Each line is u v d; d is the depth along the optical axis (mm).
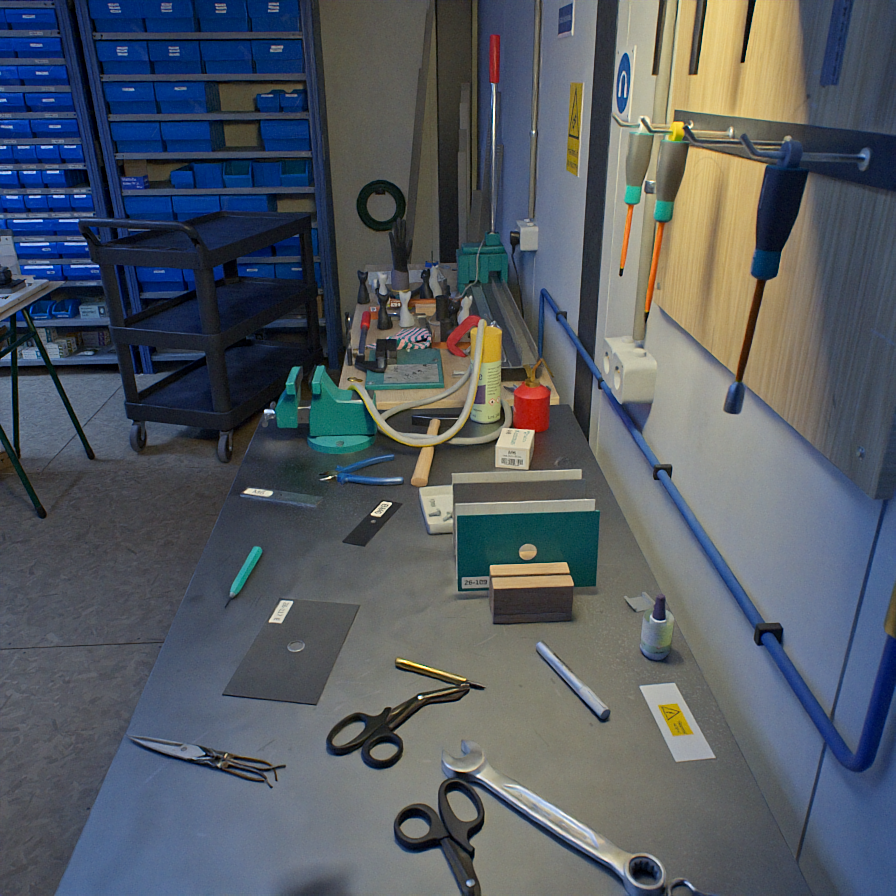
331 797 836
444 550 1268
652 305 1319
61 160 4175
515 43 2878
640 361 1310
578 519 1110
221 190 4261
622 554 1253
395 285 2927
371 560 1244
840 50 608
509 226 3212
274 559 1250
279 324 4582
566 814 799
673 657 1030
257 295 4057
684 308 1111
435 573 1210
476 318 2179
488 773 847
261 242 3600
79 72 3993
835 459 722
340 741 906
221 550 1275
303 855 774
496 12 3447
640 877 749
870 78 651
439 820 797
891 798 684
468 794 833
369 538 1300
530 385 1662
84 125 4094
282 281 4264
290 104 4150
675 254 1142
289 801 832
